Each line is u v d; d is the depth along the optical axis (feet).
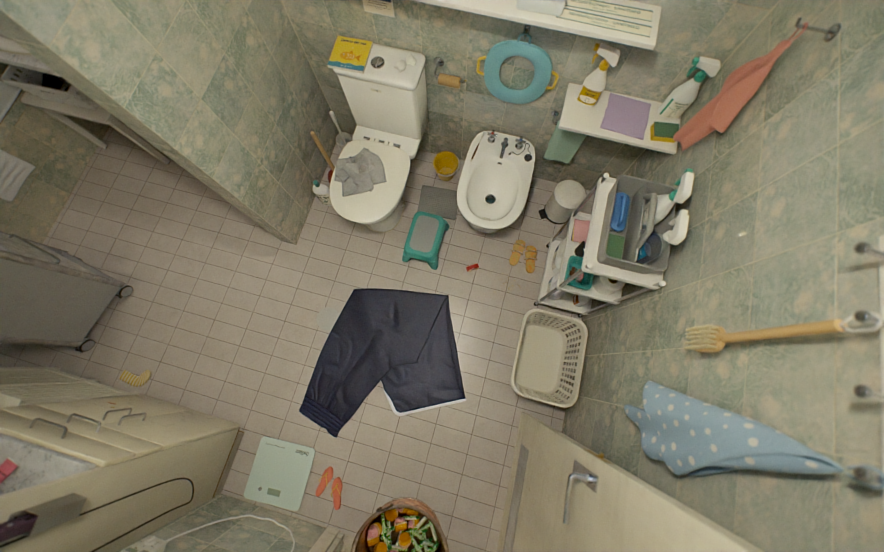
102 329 6.989
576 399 5.843
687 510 2.069
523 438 5.932
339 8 5.016
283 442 6.391
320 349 6.853
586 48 4.595
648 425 3.427
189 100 4.129
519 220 7.450
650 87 4.879
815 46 2.970
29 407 4.594
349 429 6.503
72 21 2.911
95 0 3.024
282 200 6.475
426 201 7.498
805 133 2.840
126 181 7.761
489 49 4.993
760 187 3.170
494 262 7.236
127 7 3.270
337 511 6.185
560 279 5.558
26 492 3.113
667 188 4.380
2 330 5.432
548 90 5.390
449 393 6.603
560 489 3.868
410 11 4.767
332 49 5.775
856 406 2.005
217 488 6.108
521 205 6.148
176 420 5.600
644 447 3.409
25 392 5.280
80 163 7.734
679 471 2.928
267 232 7.442
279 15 5.195
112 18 3.177
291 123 6.145
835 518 1.965
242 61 4.744
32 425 4.077
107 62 3.227
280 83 5.600
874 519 1.800
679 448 2.907
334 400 6.583
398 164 6.162
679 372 3.611
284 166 6.267
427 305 6.959
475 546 6.038
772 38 3.534
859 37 2.588
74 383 6.264
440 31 4.931
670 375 3.743
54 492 3.355
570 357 6.413
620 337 5.111
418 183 7.678
